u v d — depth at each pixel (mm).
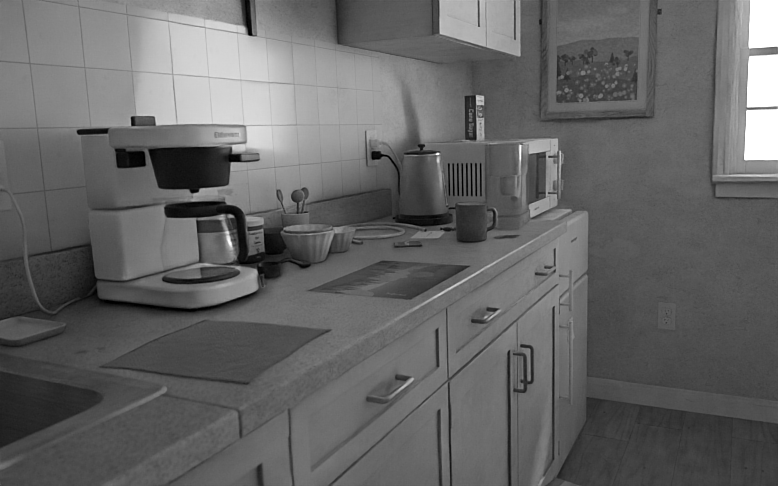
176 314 1094
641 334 2859
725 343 2719
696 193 2678
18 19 1120
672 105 2665
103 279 1177
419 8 1872
